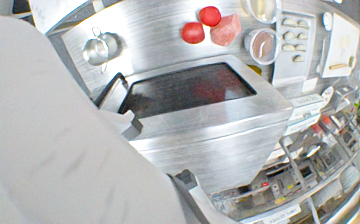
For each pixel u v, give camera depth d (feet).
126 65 1.329
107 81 1.428
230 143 0.677
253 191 6.677
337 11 0.619
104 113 0.171
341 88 1.586
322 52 1.186
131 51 1.233
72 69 3.866
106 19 0.966
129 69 1.365
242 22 1.077
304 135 2.666
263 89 0.700
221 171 0.931
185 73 1.119
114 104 0.943
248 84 0.769
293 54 1.277
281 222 1.270
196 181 0.336
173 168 0.822
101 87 1.346
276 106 0.573
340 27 0.761
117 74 1.082
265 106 0.593
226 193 7.138
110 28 1.036
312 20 0.871
